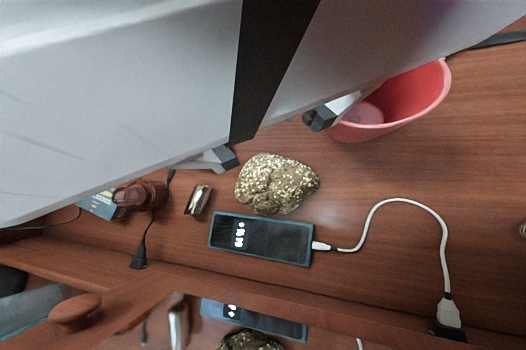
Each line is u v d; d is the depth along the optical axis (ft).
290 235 0.776
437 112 0.720
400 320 0.620
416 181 0.705
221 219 0.877
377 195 0.735
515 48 0.680
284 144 0.878
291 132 0.877
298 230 0.770
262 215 0.856
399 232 0.696
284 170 0.745
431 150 0.706
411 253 0.675
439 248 0.655
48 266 0.859
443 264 0.595
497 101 0.672
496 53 0.695
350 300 0.709
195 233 0.941
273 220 0.807
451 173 0.678
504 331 0.579
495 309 0.591
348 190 0.768
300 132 0.865
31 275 1.003
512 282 0.590
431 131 0.716
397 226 0.700
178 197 1.004
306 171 0.758
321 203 0.790
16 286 0.970
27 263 0.878
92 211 1.045
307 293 0.751
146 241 1.020
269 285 0.797
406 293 0.662
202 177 0.980
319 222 0.781
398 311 0.667
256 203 0.768
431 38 0.171
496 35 0.695
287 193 0.737
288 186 0.736
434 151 0.703
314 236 0.778
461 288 0.622
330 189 0.789
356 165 0.774
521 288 0.582
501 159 0.644
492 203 0.633
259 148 0.912
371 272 0.701
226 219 0.870
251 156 0.918
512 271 0.594
